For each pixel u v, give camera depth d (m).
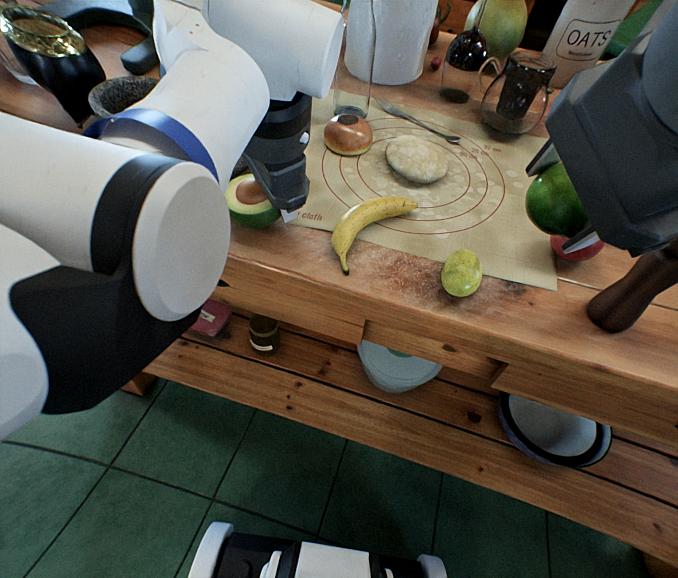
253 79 0.312
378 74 0.894
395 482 1.295
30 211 0.176
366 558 0.631
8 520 1.172
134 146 0.240
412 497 1.275
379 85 0.906
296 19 0.346
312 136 0.771
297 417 1.160
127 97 0.664
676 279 0.492
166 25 0.308
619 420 0.679
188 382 1.189
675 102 0.203
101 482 1.222
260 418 1.366
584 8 0.873
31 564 1.126
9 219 0.177
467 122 0.853
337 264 0.595
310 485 1.264
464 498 1.290
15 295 0.157
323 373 1.246
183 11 0.311
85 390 0.181
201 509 1.201
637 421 0.667
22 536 1.154
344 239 0.585
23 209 0.176
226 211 0.230
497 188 0.736
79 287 0.164
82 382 0.177
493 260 0.631
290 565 0.599
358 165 0.734
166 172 0.182
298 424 1.367
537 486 1.123
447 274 0.547
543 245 0.662
